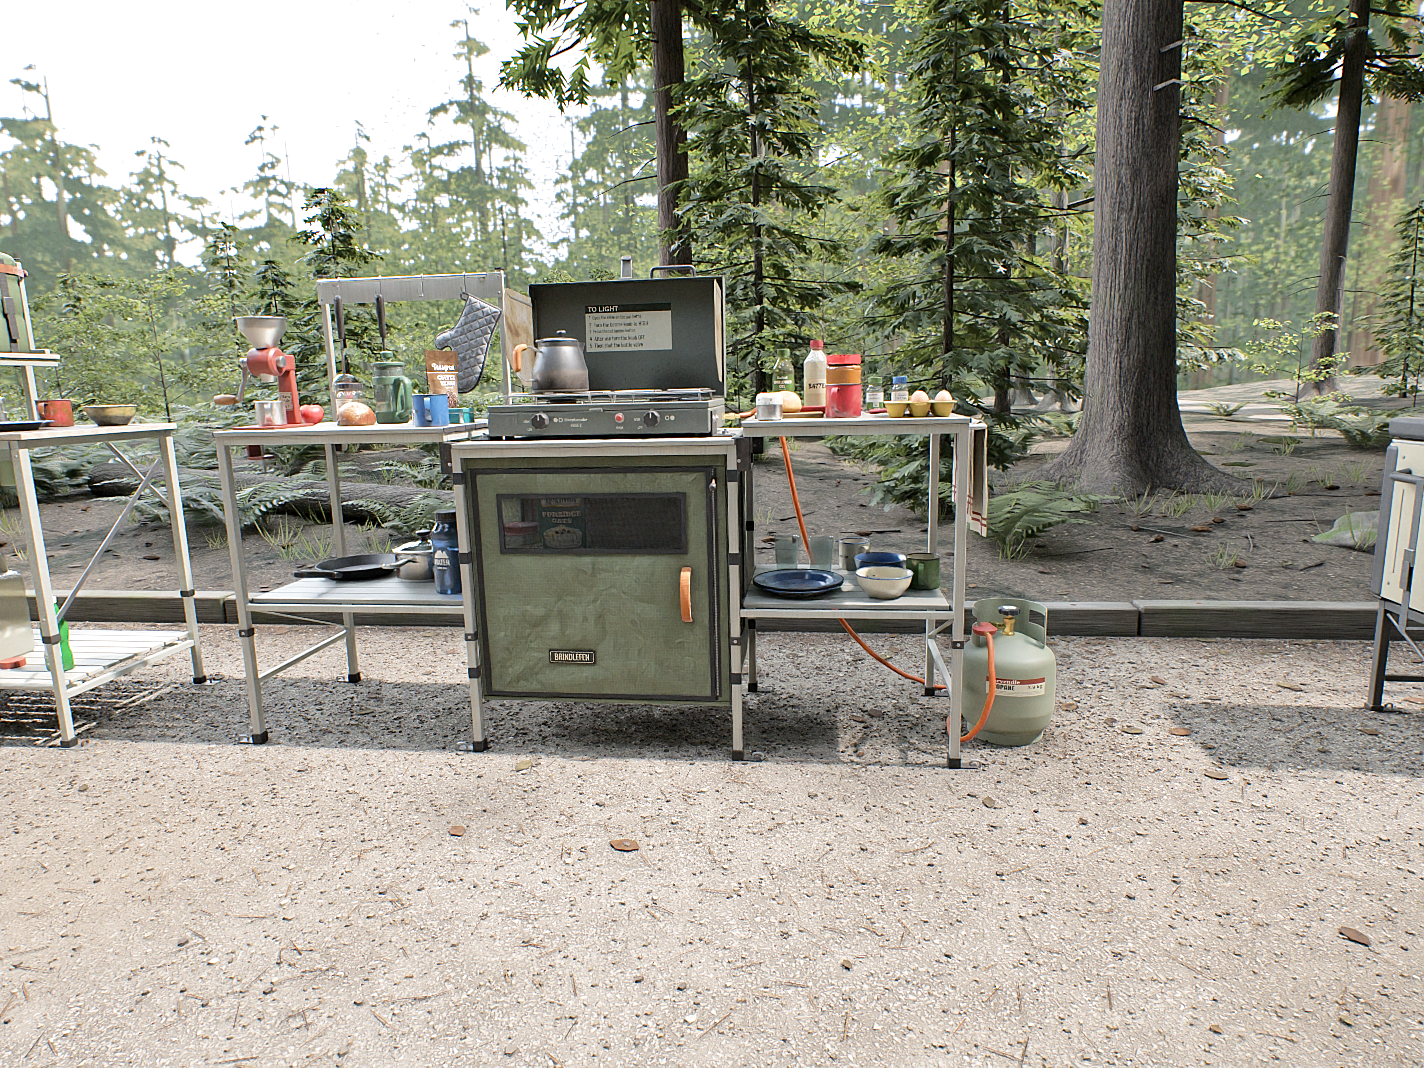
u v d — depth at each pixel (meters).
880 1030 1.207
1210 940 1.380
